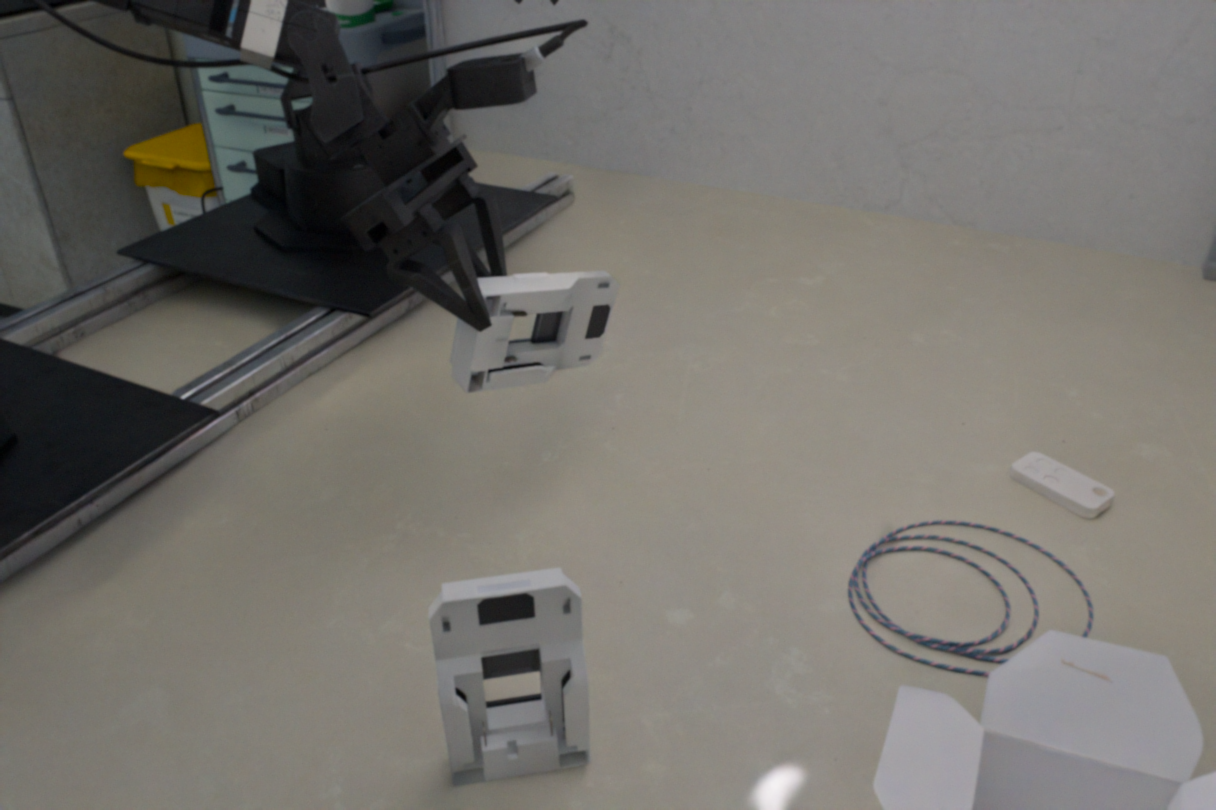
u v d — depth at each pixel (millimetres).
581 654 517
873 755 556
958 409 877
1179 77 1066
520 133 1510
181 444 809
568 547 717
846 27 1209
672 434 846
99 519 747
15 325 950
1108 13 1069
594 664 618
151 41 2620
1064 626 642
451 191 668
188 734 570
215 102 2100
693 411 878
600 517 747
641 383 921
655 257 1180
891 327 1017
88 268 2604
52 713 583
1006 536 723
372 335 1010
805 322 1028
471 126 1546
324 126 592
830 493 771
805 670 612
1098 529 729
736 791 536
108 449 749
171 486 784
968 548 712
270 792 536
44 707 587
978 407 880
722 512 751
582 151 1474
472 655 508
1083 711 453
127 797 532
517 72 574
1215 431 843
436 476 795
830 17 1212
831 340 993
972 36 1147
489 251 679
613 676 609
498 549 716
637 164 1442
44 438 763
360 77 638
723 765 551
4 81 2269
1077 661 456
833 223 1274
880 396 898
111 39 2505
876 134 1257
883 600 666
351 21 1937
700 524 739
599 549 715
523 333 1011
